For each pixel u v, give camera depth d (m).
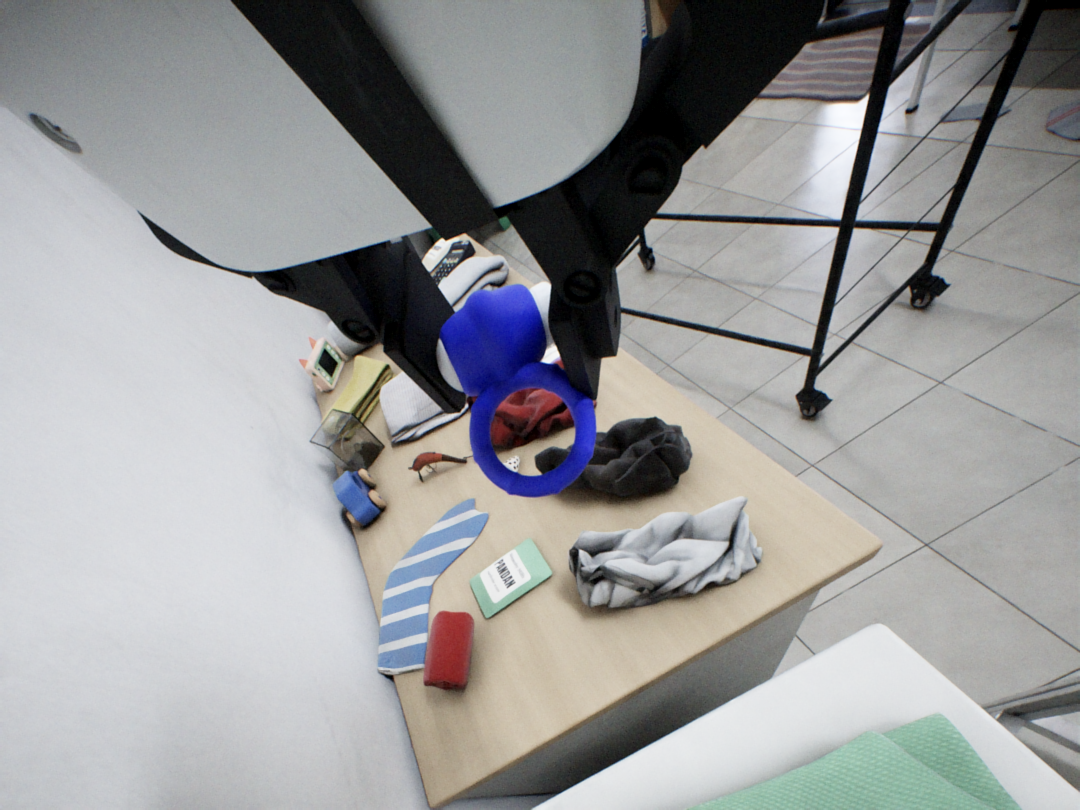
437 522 0.577
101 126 0.059
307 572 0.511
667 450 0.379
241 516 0.462
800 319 1.417
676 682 0.455
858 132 1.597
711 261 1.710
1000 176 1.274
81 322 0.422
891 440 1.145
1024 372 1.059
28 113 0.060
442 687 0.451
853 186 0.795
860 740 0.231
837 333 1.335
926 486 1.067
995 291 1.161
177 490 0.399
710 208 1.829
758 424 1.347
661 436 0.397
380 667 0.516
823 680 0.277
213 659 0.324
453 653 0.422
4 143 0.489
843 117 1.661
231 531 0.432
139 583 0.308
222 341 0.699
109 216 0.611
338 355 0.914
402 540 0.603
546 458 0.447
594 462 0.447
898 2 0.606
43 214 0.473
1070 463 0.953
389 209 0.069
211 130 0.058
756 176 1.768
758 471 0.392
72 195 0.554
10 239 0.403
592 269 0.085
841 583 1.076
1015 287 1.141
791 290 1.476
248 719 0.320
